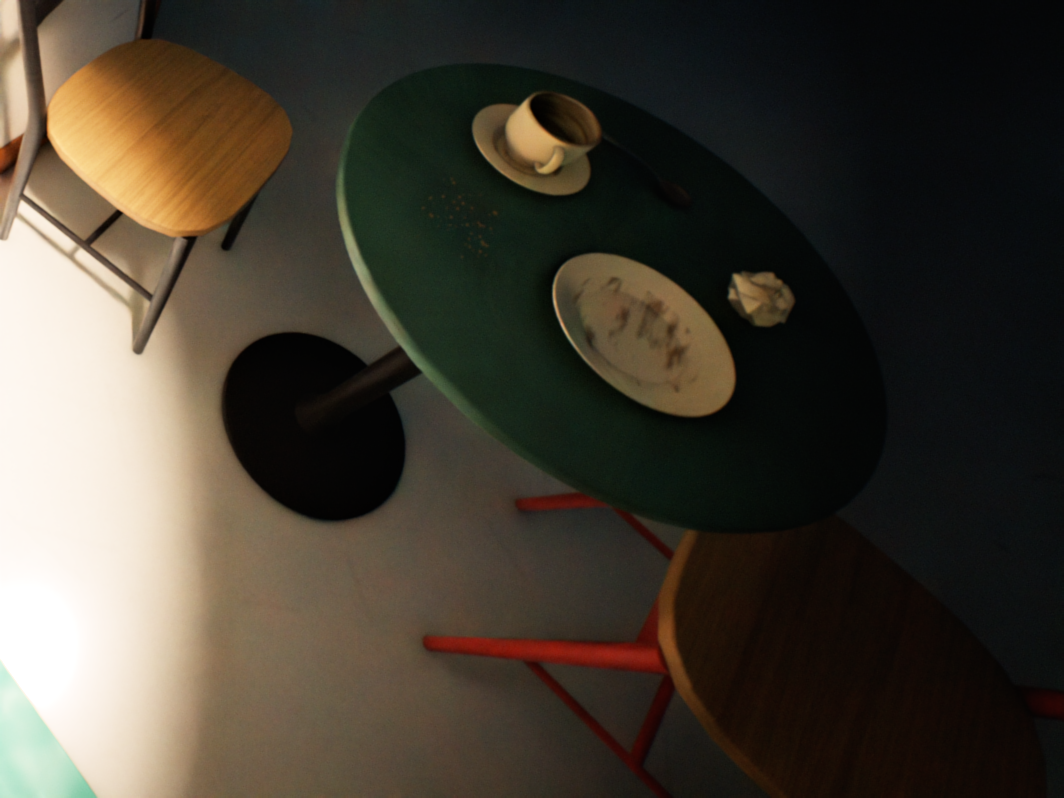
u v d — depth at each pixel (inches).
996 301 70.87
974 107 92.16
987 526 55.41
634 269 26.80
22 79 53.59
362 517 48.66
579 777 41.39
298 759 39.90
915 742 29.00
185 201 40.56
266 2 83.30
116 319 55.07
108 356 53.08
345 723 41.28
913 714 29.65
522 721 42.69
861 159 81.84
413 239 26.88
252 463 49.02
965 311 69.38
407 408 54.17
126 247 59.31
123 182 40.73
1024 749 29.46
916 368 64.08
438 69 33.49
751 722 28.55
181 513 47.02
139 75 46.42
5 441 48.14
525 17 89.52
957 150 85.74
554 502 47.33
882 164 81.85
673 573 32.13
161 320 55.61
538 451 22.33
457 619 45.61
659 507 21.80
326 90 75.32
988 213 79.22
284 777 39.31
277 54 77.76
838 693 29.71
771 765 27.73
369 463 50.06
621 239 28.50
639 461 22.65
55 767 37.70
